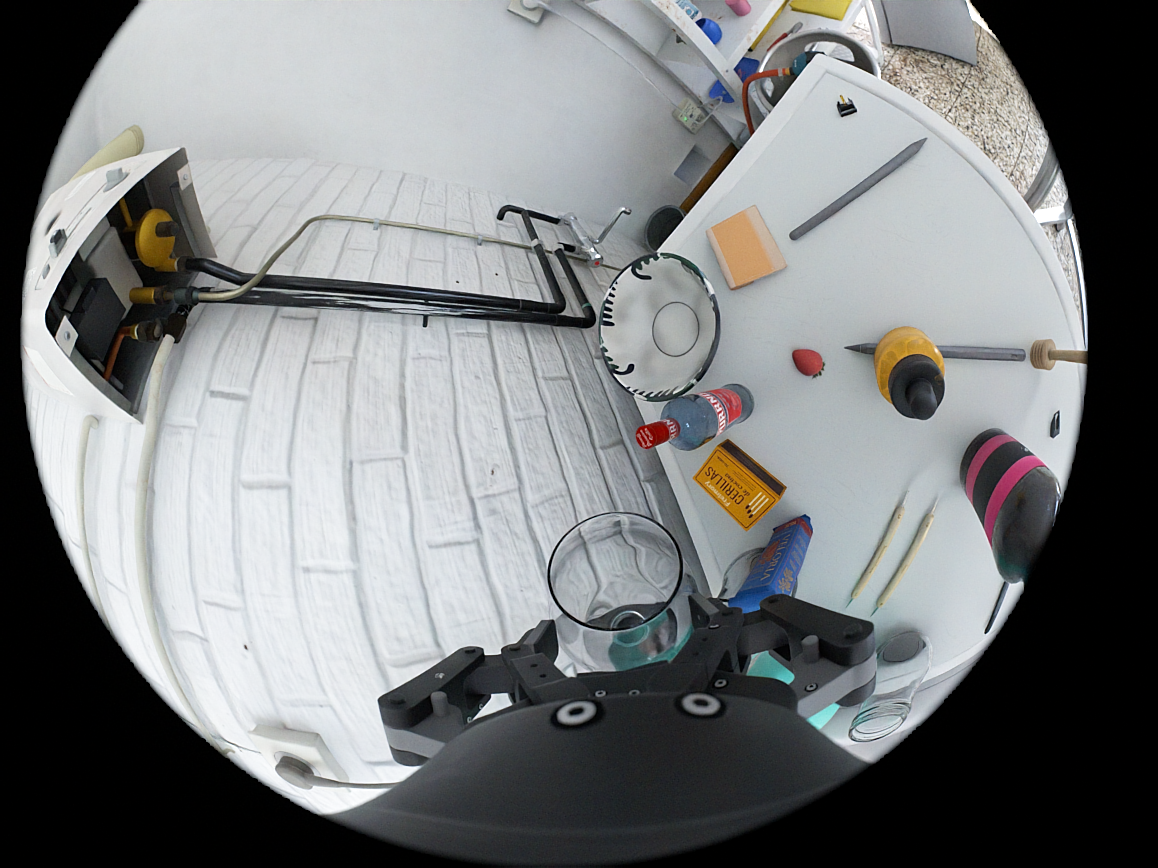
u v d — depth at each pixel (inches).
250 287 8.51
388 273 16.66
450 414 13.17
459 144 25.94
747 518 6.88
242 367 8.46
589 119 27.29
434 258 20.07
